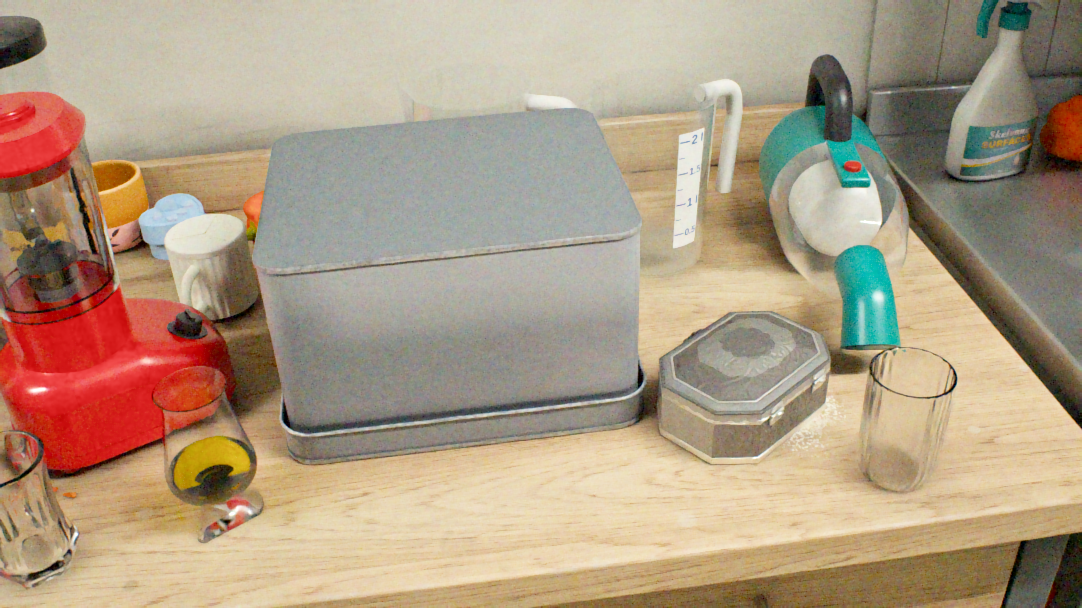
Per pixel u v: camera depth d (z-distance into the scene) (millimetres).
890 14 1280
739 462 871
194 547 815
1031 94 1198
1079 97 1253
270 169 934
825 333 1023
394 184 900
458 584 779
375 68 1241
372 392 865
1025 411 914
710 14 1259
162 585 783
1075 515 830
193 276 1022
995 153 1212
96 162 1213
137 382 868
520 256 815
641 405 924
